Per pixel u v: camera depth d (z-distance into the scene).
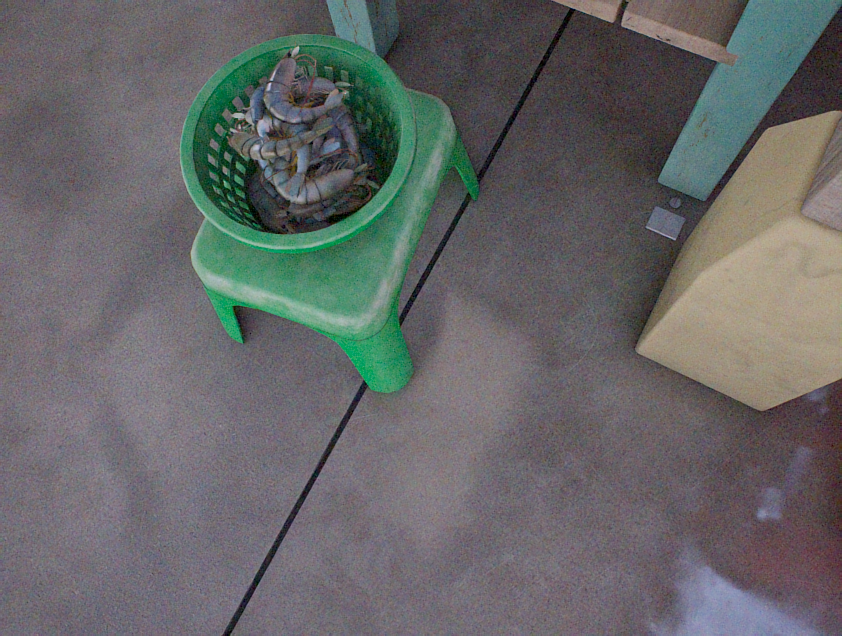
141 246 0.968
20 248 0.985
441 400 0.870
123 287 0.953
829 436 0.817
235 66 0.678
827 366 0.638
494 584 0.804
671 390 0.848
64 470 0.888
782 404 0.832
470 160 0.960
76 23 1.088
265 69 0.696
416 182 0.736
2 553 0.865
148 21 1.077
